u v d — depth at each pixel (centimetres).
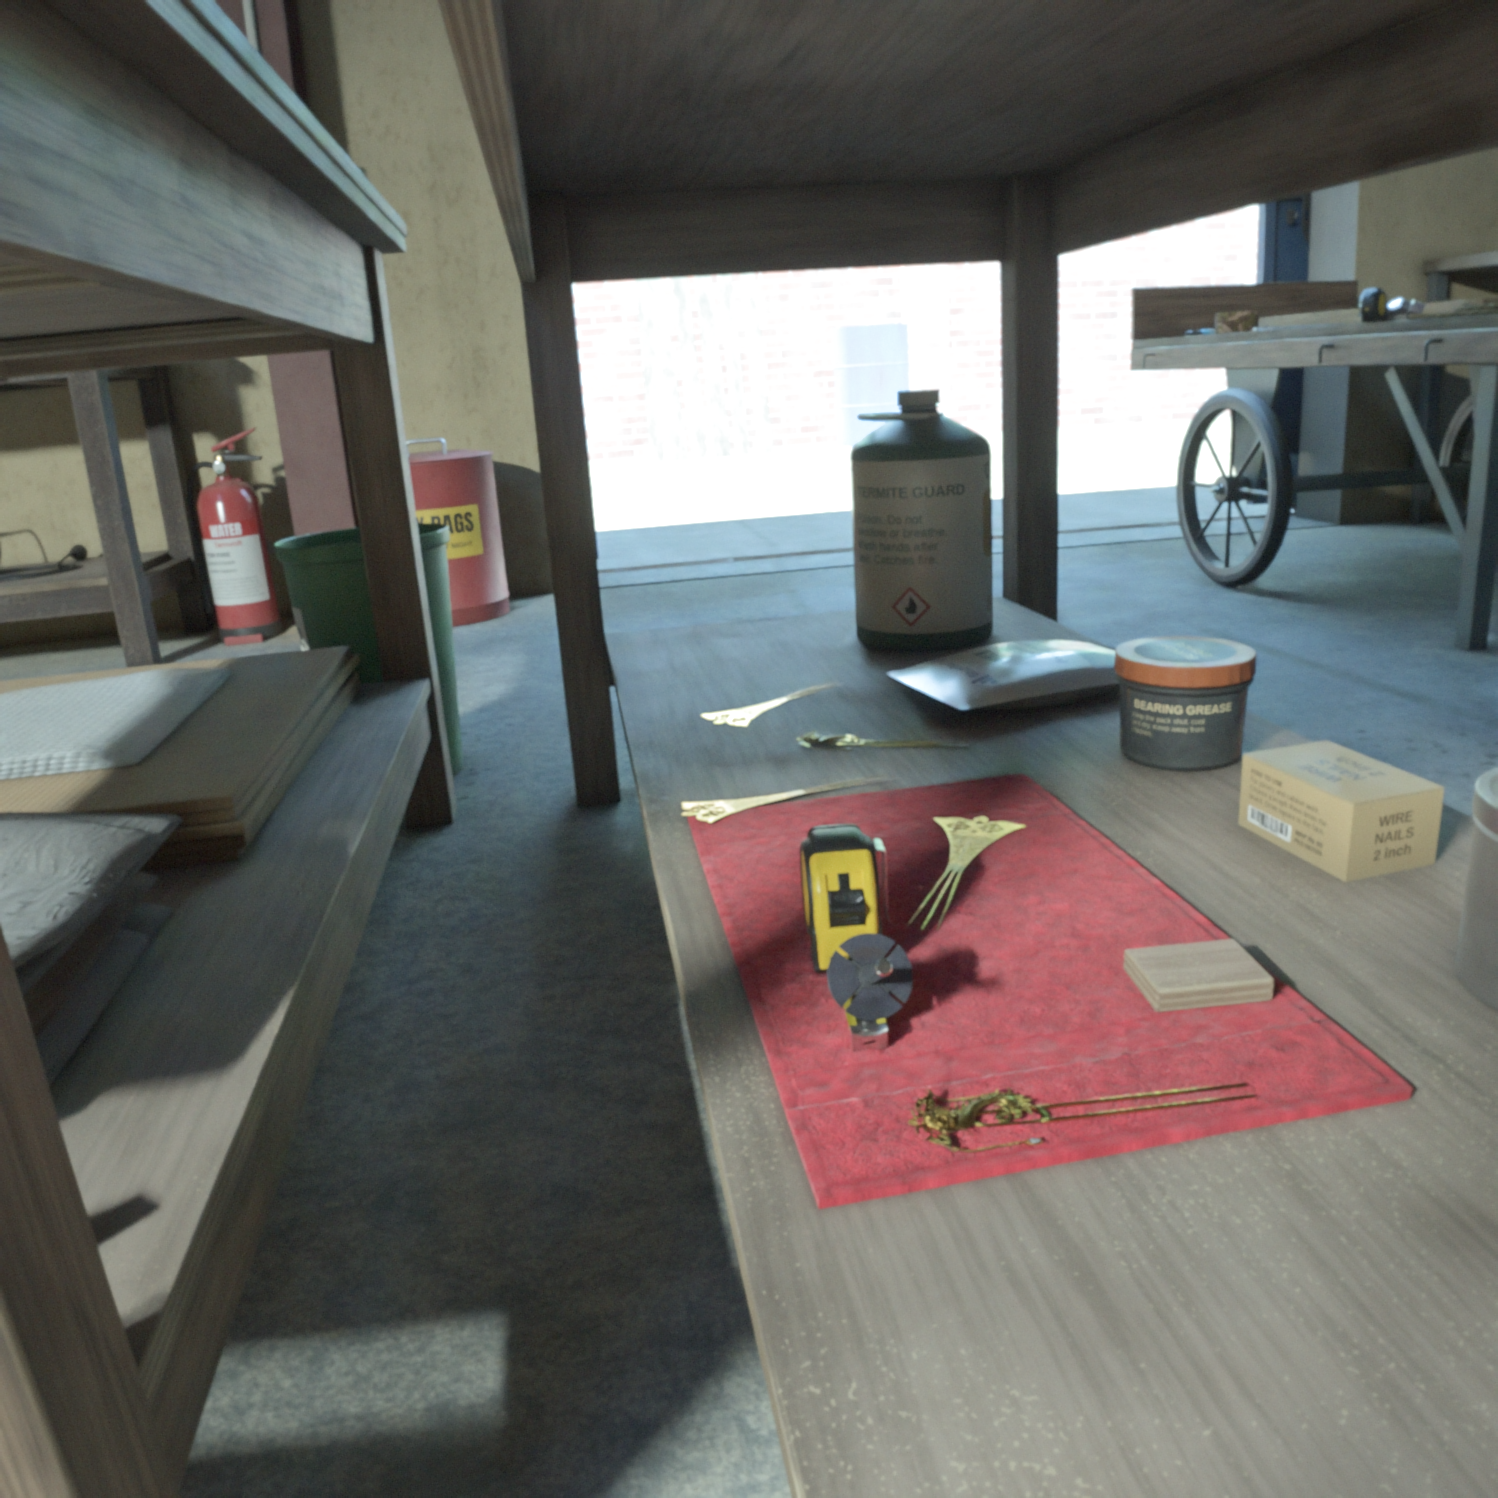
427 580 160.0
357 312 122.8
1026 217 142.5
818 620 154.1
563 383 139.8
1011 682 106.0
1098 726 102.2
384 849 107.6
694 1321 68.1
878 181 141.4
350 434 136.7
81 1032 62.8
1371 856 69.2
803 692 119.6
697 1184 80.3
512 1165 83.5
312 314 98.7
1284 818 74.2
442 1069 96.2
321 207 103.5
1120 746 94.5
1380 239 330.2
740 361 859.0
